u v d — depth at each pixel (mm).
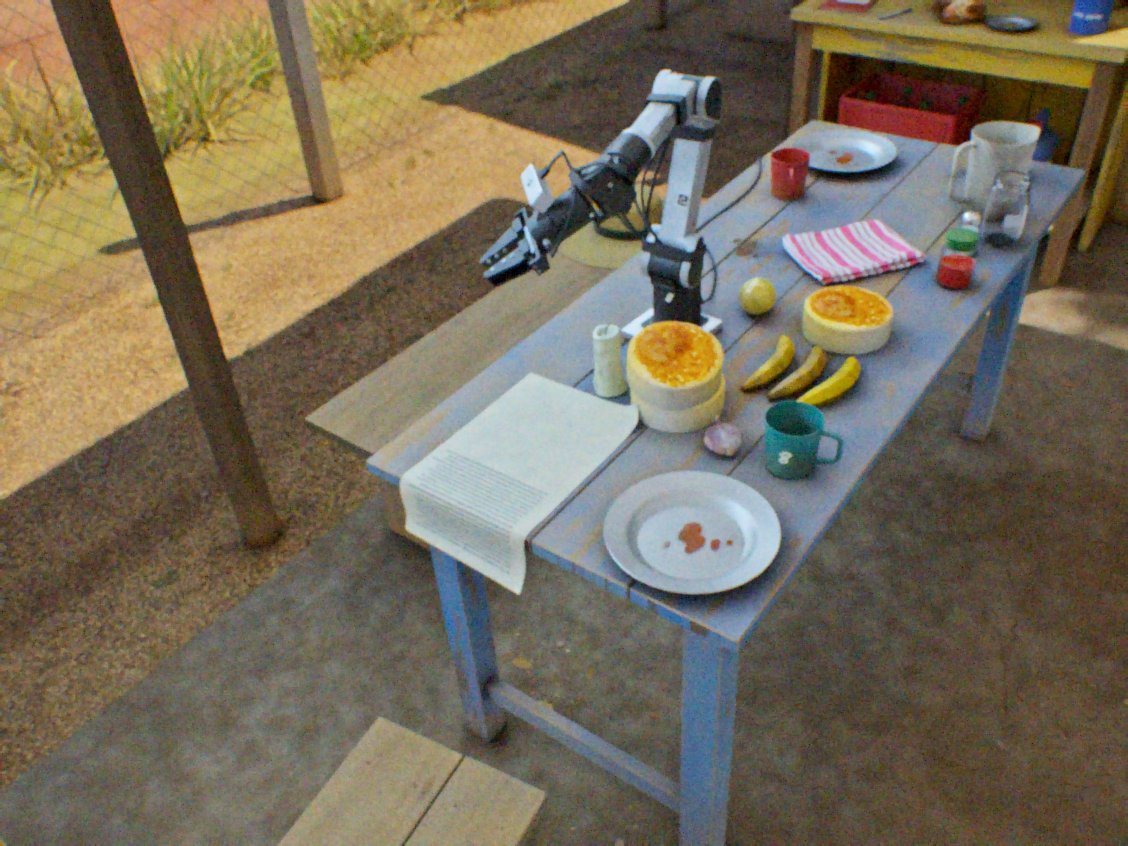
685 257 1653
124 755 2020
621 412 1608
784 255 1989
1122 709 1961
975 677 2042
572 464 1517
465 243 3703
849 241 1992
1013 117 3505
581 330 1817
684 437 1554
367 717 2057
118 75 1757
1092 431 2630
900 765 1895
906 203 2136
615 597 2274
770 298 1781
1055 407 2719
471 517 1450
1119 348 2916
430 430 1609
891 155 2276
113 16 1718
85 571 2453
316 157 3933
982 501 2447
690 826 1669
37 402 3050
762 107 4586
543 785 1908
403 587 2339
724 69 5022
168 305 2050
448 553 1520
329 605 2309
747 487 1415
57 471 2774
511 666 2137
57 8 1684
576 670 2118
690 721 1492
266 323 3336
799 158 2189
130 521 2590
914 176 2236
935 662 2077
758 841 1793
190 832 1876
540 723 1841
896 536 2371
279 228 3900
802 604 2223
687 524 1393
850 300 1740
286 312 3385
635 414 1583
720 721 1463
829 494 1431
